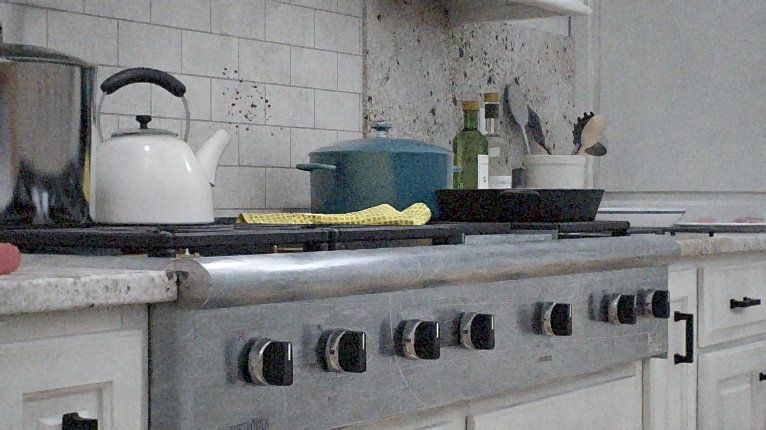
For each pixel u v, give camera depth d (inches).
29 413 51.27
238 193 99.14
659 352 94.76
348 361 62.78
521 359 78.49
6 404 49.85
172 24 93.37
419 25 118.02
